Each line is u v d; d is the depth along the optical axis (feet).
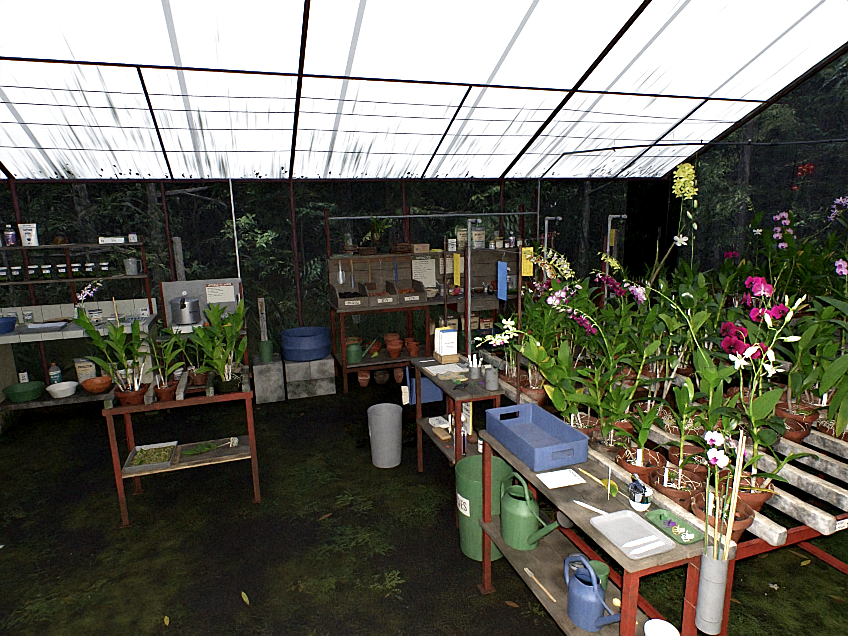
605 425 6.878
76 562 9.132
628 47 14.169
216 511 10.610
